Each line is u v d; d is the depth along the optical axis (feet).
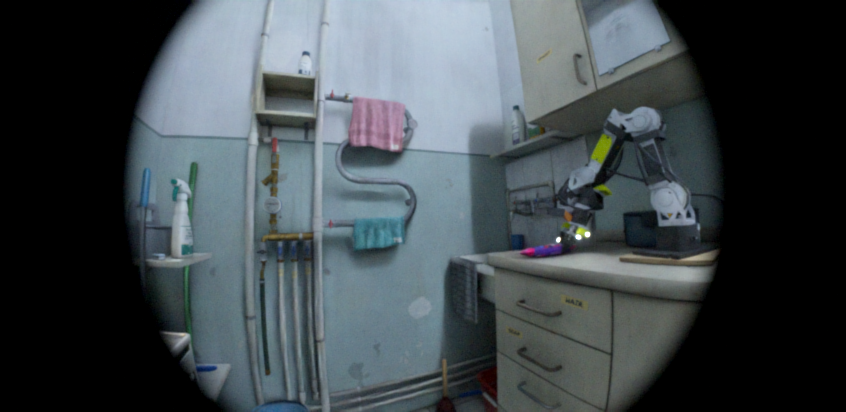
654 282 1.320
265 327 2.981
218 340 3.168
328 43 4.295
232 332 3.260
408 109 4.731
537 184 4.535
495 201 5.232
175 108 3.280
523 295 2.388
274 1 3.819
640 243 2.521
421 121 4.805
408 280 4.342
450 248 4.716
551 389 2.000
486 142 5.328
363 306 4.011
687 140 2.507
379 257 4.203
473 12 5.678
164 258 2.114
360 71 4.462
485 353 4.736
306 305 3.535
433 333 4.394
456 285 4.186
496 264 2.669
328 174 4.053
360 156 4.283
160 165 3.136
